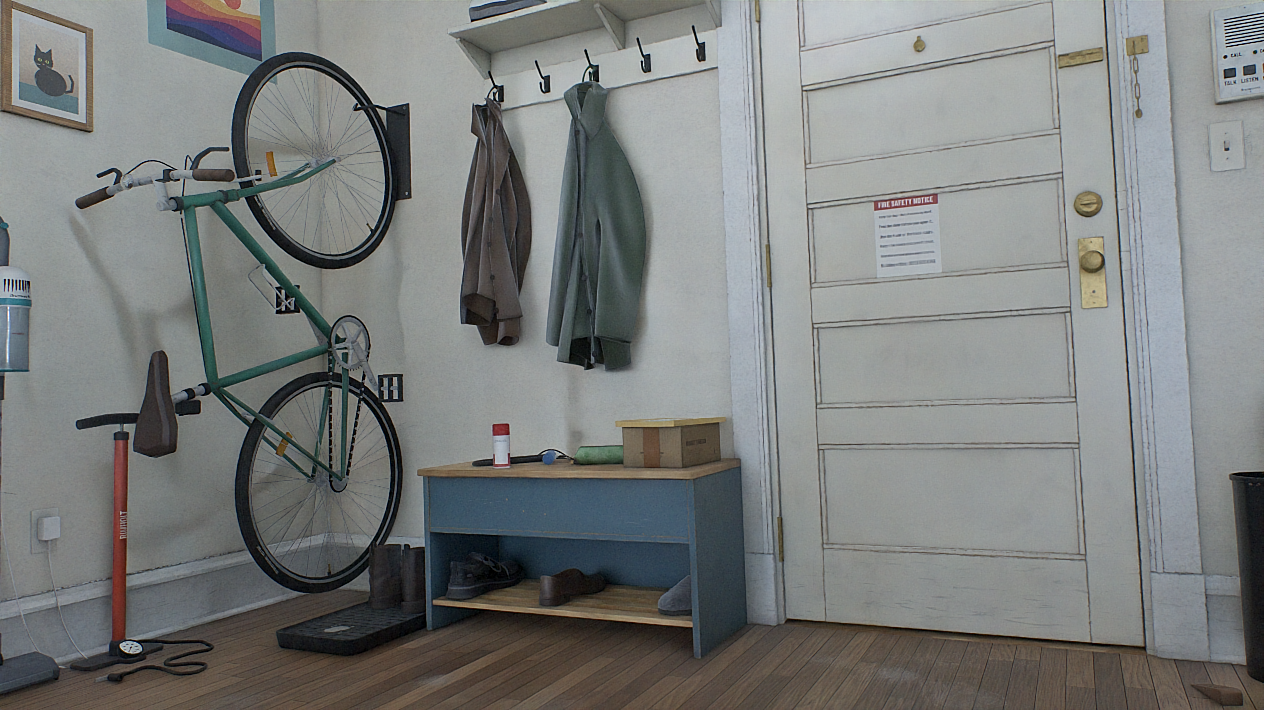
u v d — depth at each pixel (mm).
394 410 3197
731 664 2210
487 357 3031
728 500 2500
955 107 2416
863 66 2515
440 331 3119
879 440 2465
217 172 2239
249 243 2627
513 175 2971
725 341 2663
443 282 3120
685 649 2351
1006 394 2340
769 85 2632
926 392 2427
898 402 2449
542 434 2928
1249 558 1963
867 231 2508
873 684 2027
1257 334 2094
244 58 3099
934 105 2440
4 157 2379
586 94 2737
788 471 2573
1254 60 2086
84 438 2530
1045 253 2310
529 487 2501
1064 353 2284
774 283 2608
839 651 2285
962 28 2403
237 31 3078
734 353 2629
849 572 2490
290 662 2363
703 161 2711
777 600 2572
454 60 3128
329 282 3348
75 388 2515
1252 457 2091
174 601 2738
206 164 2939
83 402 2533
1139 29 2201
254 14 3148
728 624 2448
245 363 3035
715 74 2703
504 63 3036
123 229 2668
